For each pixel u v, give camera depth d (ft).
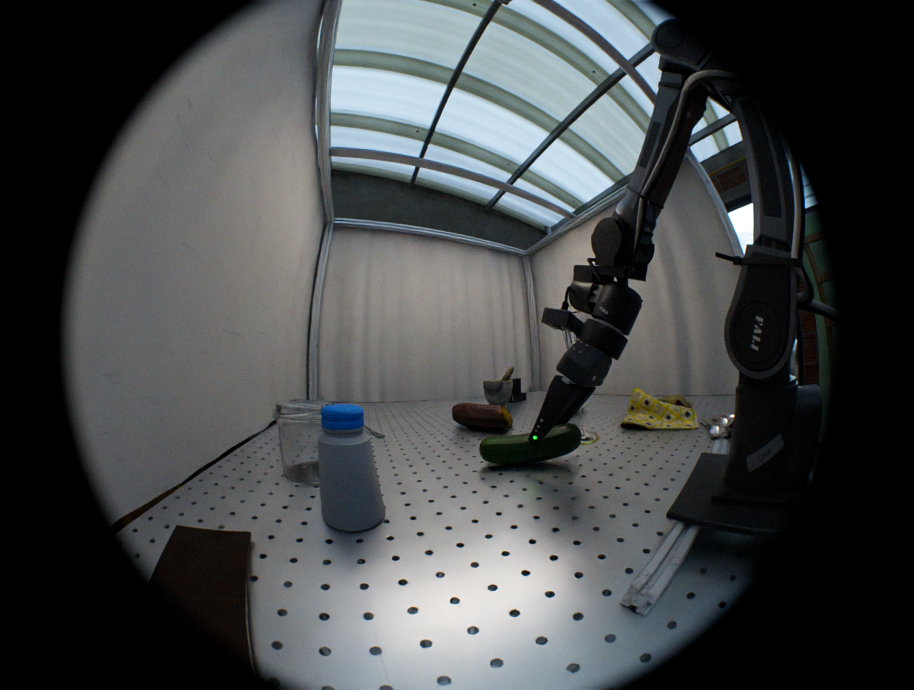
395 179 6.728
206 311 0.649
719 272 1.211
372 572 0.312
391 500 0.653
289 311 1.905
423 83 3.275
